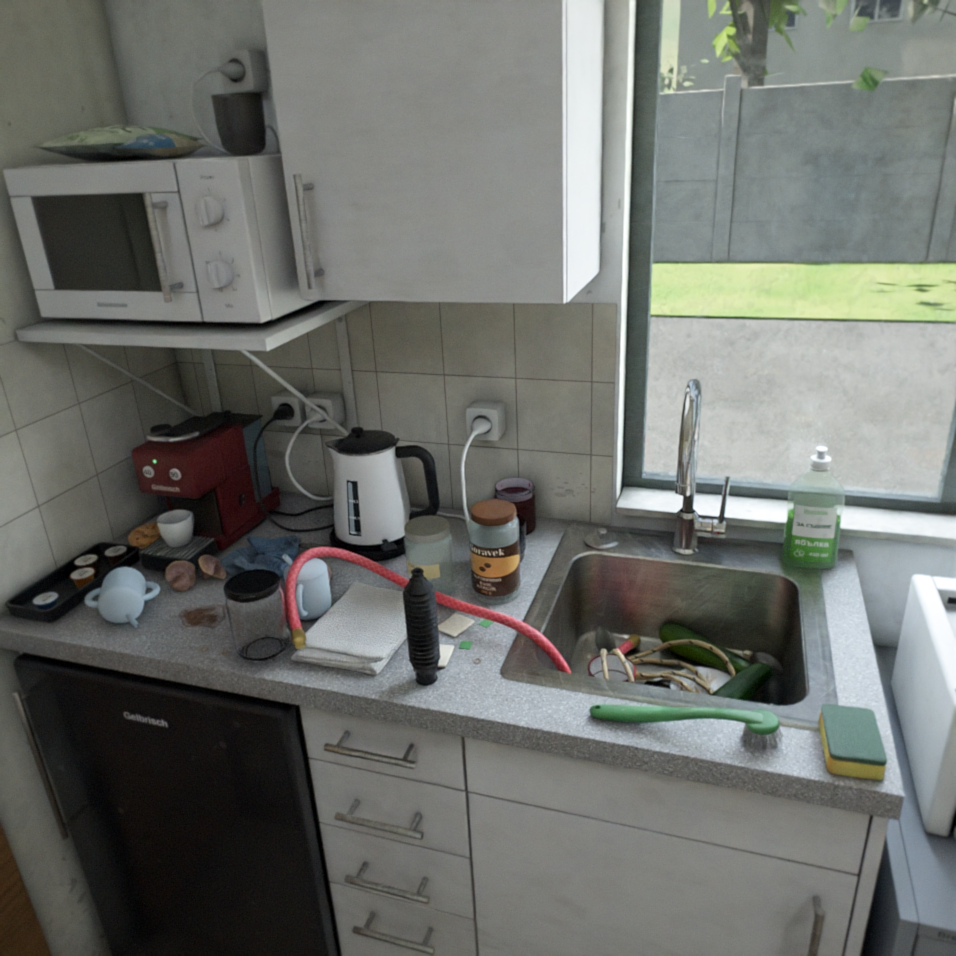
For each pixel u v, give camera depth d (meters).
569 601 1.475
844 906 1.090
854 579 1.391
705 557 1.480
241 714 1.262
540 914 1.288
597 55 1.242
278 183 1.274
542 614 1.332
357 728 1.250
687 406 1.243
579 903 1.250
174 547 1.535
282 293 1.312
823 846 1.062
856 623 1.271
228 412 1.658
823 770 0.990
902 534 1.417
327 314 1.409
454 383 1.604
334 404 1.665
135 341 1.311
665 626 1.495
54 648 1.344
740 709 1.095
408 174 1.162
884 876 1.122
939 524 1.439
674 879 1.168
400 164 1.160
